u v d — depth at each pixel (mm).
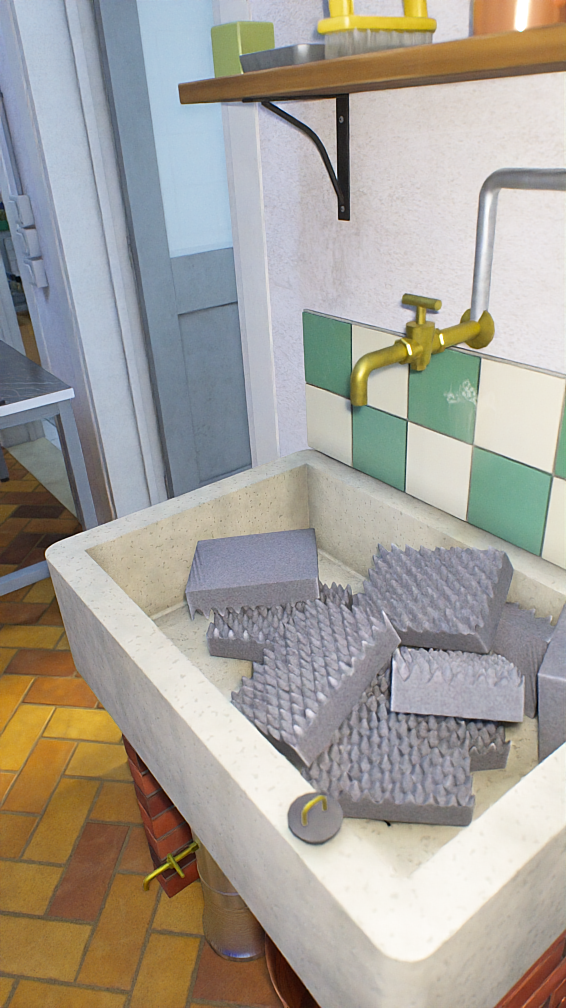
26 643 2128
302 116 1008
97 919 1371
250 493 1157
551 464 847
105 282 2048
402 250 940
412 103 849
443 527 996
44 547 2618
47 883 1442
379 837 761
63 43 1759
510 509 924
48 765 1711
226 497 1128
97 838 1527
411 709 704
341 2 670
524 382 838
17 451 3431
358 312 1052
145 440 2311
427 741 756
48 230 1969
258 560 984
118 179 1969
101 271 2029
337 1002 614
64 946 1328
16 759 1734
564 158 721
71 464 2024
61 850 1506
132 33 1805
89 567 960
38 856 1497
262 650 934
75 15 1742
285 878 615
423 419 999
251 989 1243
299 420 1278
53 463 3280
